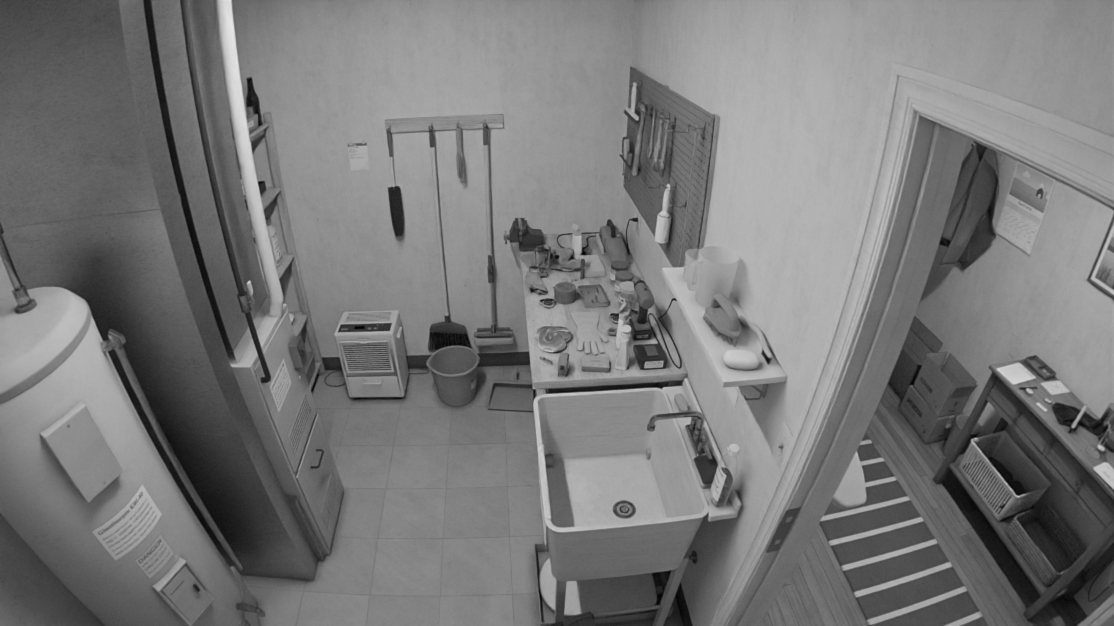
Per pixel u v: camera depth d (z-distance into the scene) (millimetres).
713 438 1684
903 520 2275
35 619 1098
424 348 3348
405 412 3059
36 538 940
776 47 1167
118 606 1125
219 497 1764
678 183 1939
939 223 827
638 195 2541
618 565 1576
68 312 999
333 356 3327
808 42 1024
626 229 2668
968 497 2338
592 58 2564
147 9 1082
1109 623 1278
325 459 2288
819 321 1081
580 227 3026
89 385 1013
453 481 2629
